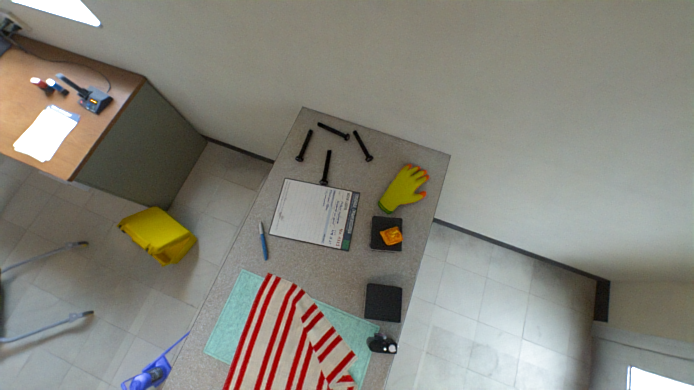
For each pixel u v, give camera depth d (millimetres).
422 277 1802
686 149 645
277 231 953
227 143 2009
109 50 1299
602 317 1659
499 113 767
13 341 1619
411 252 932
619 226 1077
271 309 872
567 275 1803
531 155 882
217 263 1833
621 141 697
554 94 646
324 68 864
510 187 1114
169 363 1644
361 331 853
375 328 855
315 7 669
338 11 656
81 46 1373
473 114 809
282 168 1032
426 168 1031
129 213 1944
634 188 841
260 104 1249
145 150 1593
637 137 667
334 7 649
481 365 1638
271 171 1029
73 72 1424
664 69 506
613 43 500
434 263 1831
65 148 1280
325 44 769
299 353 832
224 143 2022
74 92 1383
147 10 914
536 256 1784
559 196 1040
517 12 514
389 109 936
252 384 808
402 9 593
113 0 930
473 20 558
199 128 1922
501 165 995
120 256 1848
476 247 1864
